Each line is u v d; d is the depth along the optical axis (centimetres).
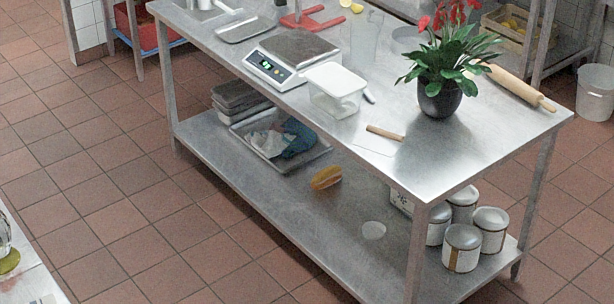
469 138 255.3
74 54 466.0
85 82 455.6
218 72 463.6
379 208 331.7
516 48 441.0
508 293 316.7
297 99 274.9
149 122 420.9
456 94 254.9
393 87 281.4
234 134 372.1
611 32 437.9
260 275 326.6
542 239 343.6
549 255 334.7
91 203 364.8
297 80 279.6
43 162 391.3
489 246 303.6
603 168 385.6
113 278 324.5
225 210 360.9
